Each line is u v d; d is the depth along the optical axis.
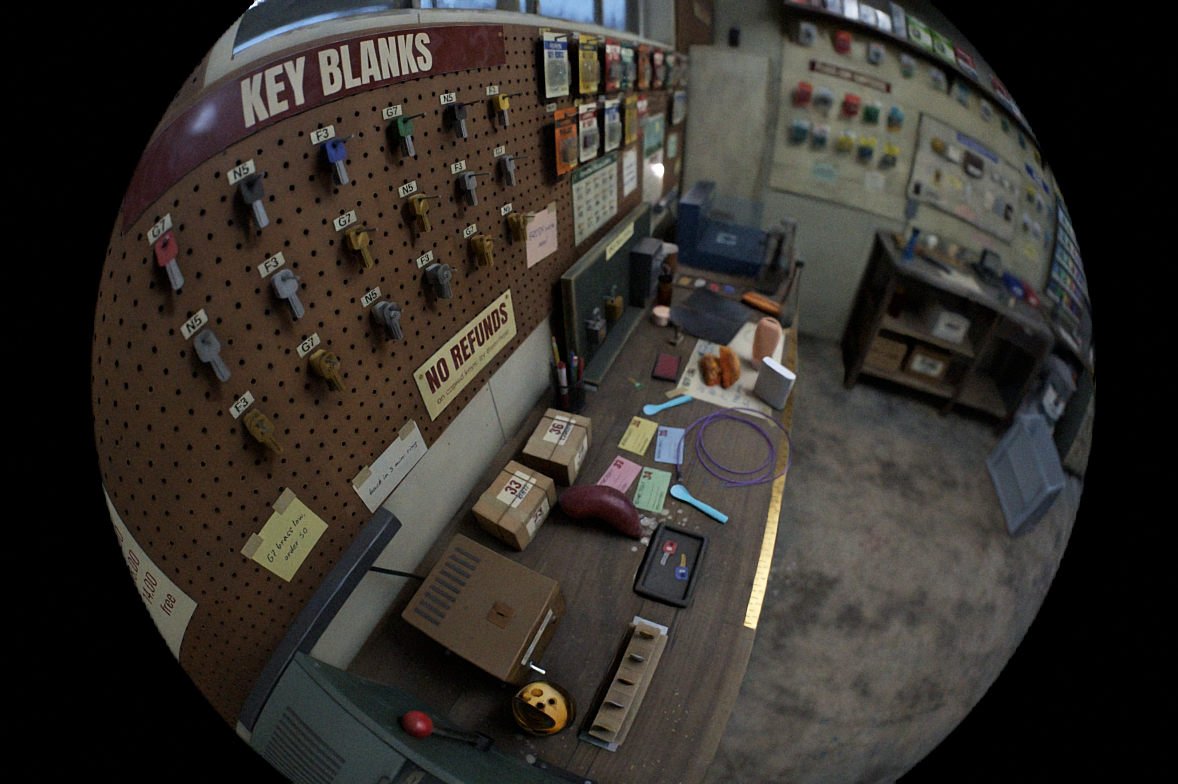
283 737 0.192
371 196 0.399
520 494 0.708
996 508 1.463
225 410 0.290
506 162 0.578
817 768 0.806
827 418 2.102
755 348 1.024
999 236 1.523
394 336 0.471
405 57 0.352
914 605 1.234
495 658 0.436
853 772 0.715
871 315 2.222
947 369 2.107
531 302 0.818
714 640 0.565
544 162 0.709
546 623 0.517
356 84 0.314
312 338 0.379
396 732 0.257
